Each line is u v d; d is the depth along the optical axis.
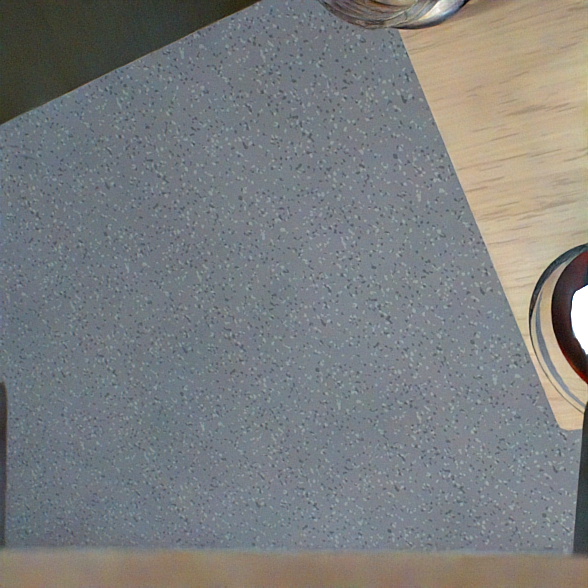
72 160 1.583
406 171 1.399
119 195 1.574
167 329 1.626
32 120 1.585
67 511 1.834
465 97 0.445
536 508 1.499
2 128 1.610
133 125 1.525
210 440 1.668
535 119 0.438
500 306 1.415
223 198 1.512
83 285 1.655
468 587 0.057
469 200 0.461
